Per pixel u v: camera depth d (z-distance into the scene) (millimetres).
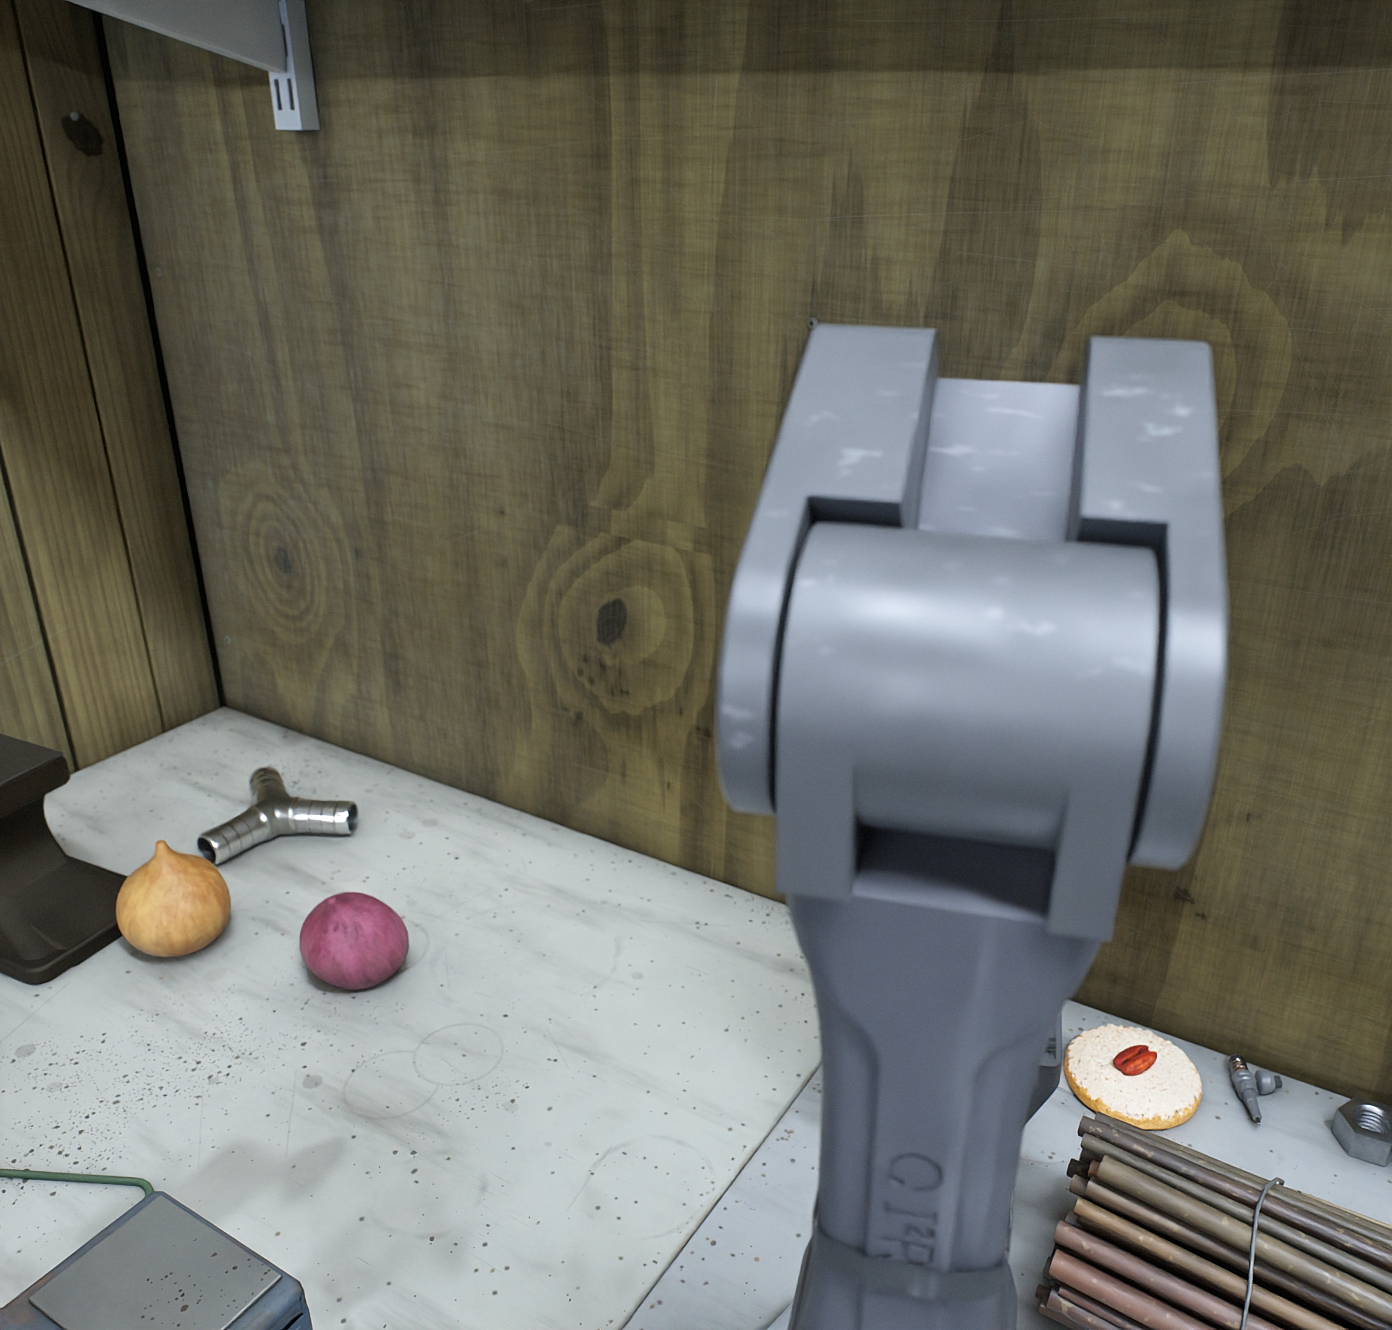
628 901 855
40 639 969
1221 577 220
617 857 906
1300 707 623
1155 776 213
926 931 246
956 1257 293
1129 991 736
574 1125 664
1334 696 612
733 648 228
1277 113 537
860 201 649
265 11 778
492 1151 647
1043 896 245
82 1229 600
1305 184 541
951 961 248
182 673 1092
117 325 968
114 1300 445
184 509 1088
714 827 866
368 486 929
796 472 251
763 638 227
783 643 237
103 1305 443
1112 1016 743
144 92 904
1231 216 561
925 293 649
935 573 228
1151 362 265
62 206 910
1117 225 587
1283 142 540
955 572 228
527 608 886
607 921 833
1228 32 536
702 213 700
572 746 913
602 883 875
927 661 220
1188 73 549
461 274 808
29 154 881
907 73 613
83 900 816
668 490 783
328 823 915
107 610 1014
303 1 793
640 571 819
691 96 678
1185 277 580
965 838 244
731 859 869
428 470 889
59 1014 743
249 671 1097
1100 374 264
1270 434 585
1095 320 608
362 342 878
